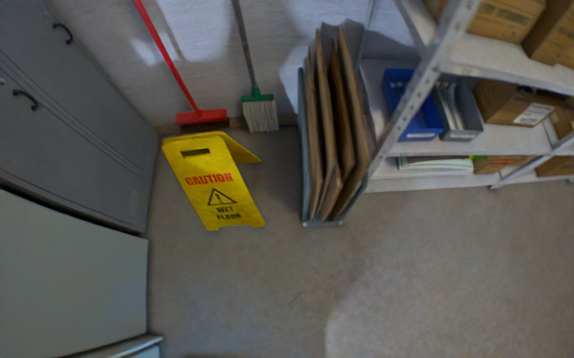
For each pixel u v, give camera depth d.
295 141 1.426
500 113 0.767
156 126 1.396
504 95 0.704
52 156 0.653
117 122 1.038
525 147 0.803
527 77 0.417
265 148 1.418
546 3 0.312
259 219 1.201
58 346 0.515
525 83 0.437
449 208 1.254
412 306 1.093
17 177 0.503
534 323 0.960
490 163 1.059
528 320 0.975
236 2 0.660
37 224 0.550
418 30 0.455
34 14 0.470
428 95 0.807
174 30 0.806
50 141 0.641
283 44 0.920
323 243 1.229
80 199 0.792
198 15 0.760
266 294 1.154
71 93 0.726
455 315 1.053
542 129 0.831
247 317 1.117
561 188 1.238
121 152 1.077
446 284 1.116
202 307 1.137
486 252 1.152
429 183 1.205
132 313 0.983
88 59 0.793
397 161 1.150
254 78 1.002
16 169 0.498
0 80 0.404
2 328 0.334
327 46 0.931
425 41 0.442
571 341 0.848
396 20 0.789
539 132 0.826
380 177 1.211
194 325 1.104
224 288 1.169
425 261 1.167
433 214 1.248
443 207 1.258
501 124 0.836
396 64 0.952
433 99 0.781
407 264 1.169
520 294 1.041
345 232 1.243
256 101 1.140
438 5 0.436
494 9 0.376
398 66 0.948
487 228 1.198
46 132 0.621
